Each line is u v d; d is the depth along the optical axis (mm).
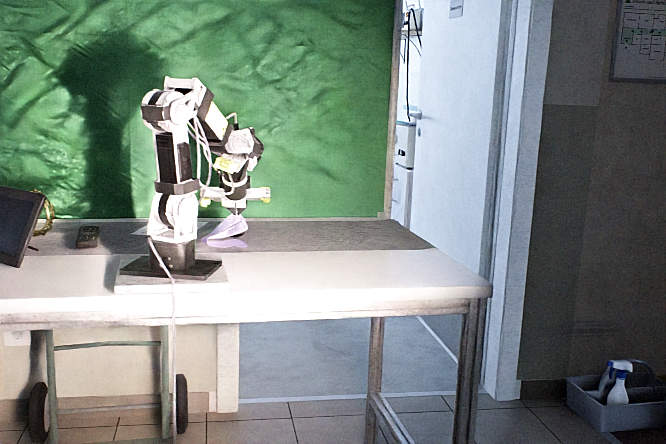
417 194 3671
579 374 2797
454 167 3121
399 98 5615
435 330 3371
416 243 1849
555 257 2672
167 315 1371
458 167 3072
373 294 1438
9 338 2375
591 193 2643
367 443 2304
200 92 1401
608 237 2693
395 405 2674
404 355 3171
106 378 2472
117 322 1343
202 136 1518
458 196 3070
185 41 1973
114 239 1769
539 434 2492
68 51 1907
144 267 1432
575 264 2693
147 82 1973
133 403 2499
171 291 1356
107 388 2480
